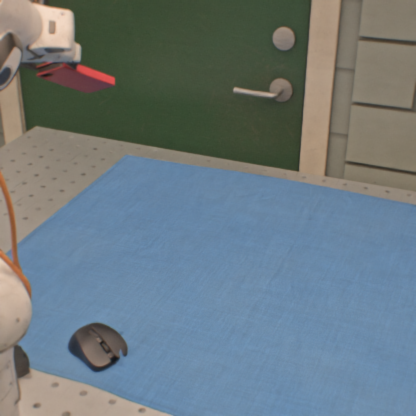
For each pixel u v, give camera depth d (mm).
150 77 2245
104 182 1901
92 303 1447
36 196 1834
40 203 1803
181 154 2058
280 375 1272
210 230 1694
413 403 1219
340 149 2115
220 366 1289
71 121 2422
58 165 1989
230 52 2116
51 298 1461
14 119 2489
